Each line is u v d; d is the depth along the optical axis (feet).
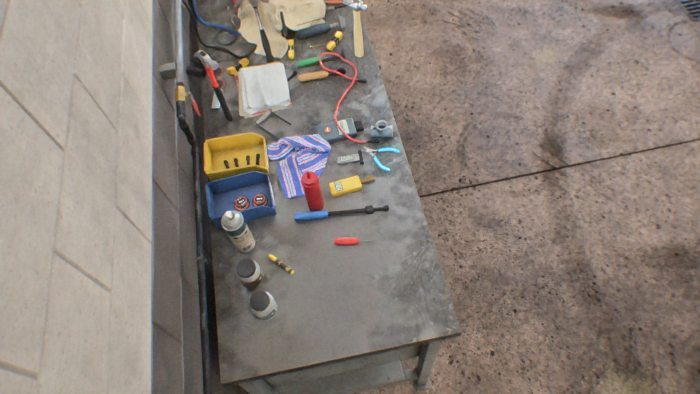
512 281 7.891
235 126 6.230
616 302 7.608
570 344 7.351
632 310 7.533
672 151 8.861
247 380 4.757
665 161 8.772
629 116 9.302
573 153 8.987
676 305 7.522
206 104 6.447
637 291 7.669
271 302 4.843
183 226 5.118
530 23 10.691
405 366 7.365
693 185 8.499
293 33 6.989
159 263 4.217
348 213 5.456
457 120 9.541
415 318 4.870
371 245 5.291
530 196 8.617
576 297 7.690
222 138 5.847
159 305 4.025
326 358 4.741
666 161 8.771
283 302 5.047
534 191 8.660
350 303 4.992
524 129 9.326
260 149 6.013
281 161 5.872
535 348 7.359
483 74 10.069
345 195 5.620
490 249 8.186
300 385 6.672
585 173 8.765
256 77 6.493
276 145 6.012
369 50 6.719
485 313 7.669
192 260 5.190
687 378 7.010
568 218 8.360
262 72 6.543
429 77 10.132
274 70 6.545
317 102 6.329
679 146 8.902
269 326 4.935
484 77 10.028
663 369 7.091
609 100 9.520
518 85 9.865
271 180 5.791
